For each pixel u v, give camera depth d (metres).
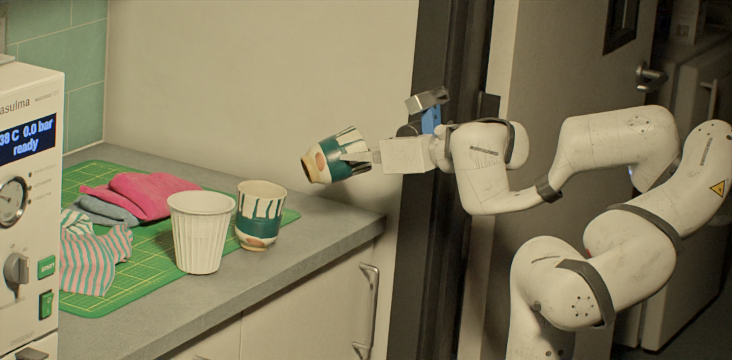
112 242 2.804
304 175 3.201
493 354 3.345
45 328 2.344
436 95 2.807
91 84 3.307
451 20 2.982
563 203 3.530
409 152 2.787
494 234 3.207
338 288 3.059
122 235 2.828
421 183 3.077
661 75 3.769
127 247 2.801
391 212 3.133
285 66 3.163
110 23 3.324
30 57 3.125
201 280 2.755
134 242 2.877
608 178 3.773
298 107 3.171
